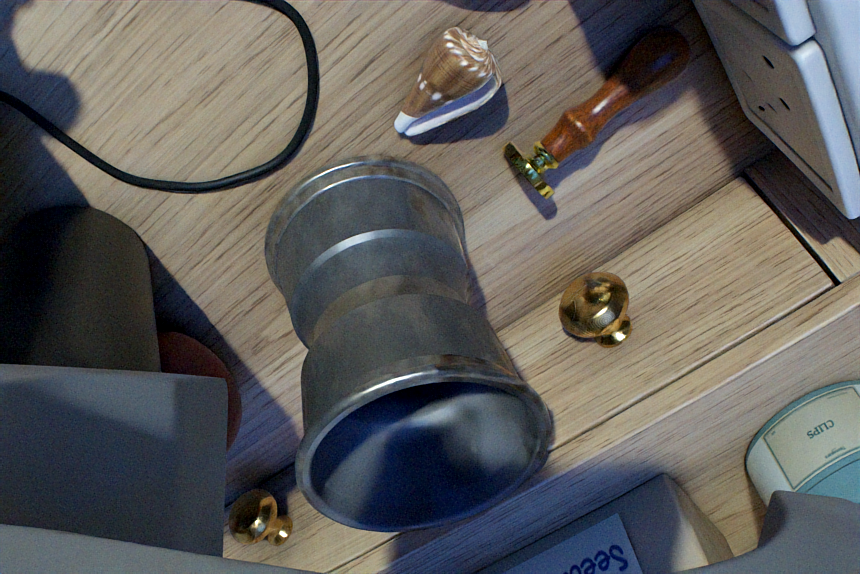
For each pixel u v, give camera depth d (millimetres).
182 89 287
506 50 287
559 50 288
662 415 320
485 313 399
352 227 300
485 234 359
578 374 360
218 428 111
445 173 330
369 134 312
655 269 353
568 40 285
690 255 342
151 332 299
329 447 309
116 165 310
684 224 351
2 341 252
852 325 285
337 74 289
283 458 477
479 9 272
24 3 252
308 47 276
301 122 302
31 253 292
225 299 374
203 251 350
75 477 76
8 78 273
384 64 288
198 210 332
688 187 346
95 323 267
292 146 309
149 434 85
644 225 362
